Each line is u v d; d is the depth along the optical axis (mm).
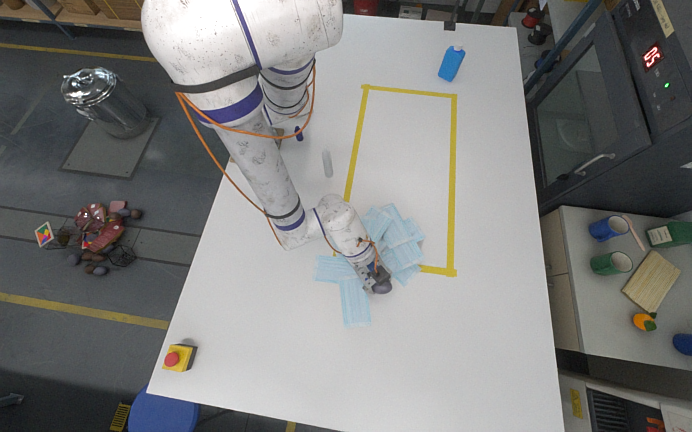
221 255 1007
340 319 917
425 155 1149
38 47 2715
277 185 627
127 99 2096
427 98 1263
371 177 1115
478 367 857
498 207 1055
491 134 1182
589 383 1073
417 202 1070
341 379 852
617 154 884
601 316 1001
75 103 1901
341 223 706
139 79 2525
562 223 1149
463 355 870
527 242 1002
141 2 2357
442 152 1153
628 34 930
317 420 814
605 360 1402
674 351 954
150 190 2091
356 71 1336
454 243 1006
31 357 1677
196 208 2027
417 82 1301
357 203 1074
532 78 1589
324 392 840
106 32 2778
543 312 912
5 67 2621
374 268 735
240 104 444
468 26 1438
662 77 798
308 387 846
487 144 1163
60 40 2748
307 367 866
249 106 458
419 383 844
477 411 814
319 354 879
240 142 509
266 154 556
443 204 1064
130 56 2640
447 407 819
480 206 1058
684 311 1001
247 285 965
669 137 760
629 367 1280
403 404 825
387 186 1099
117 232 1875
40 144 2274
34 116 2387
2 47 2727
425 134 1189
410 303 931
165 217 2005
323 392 840
